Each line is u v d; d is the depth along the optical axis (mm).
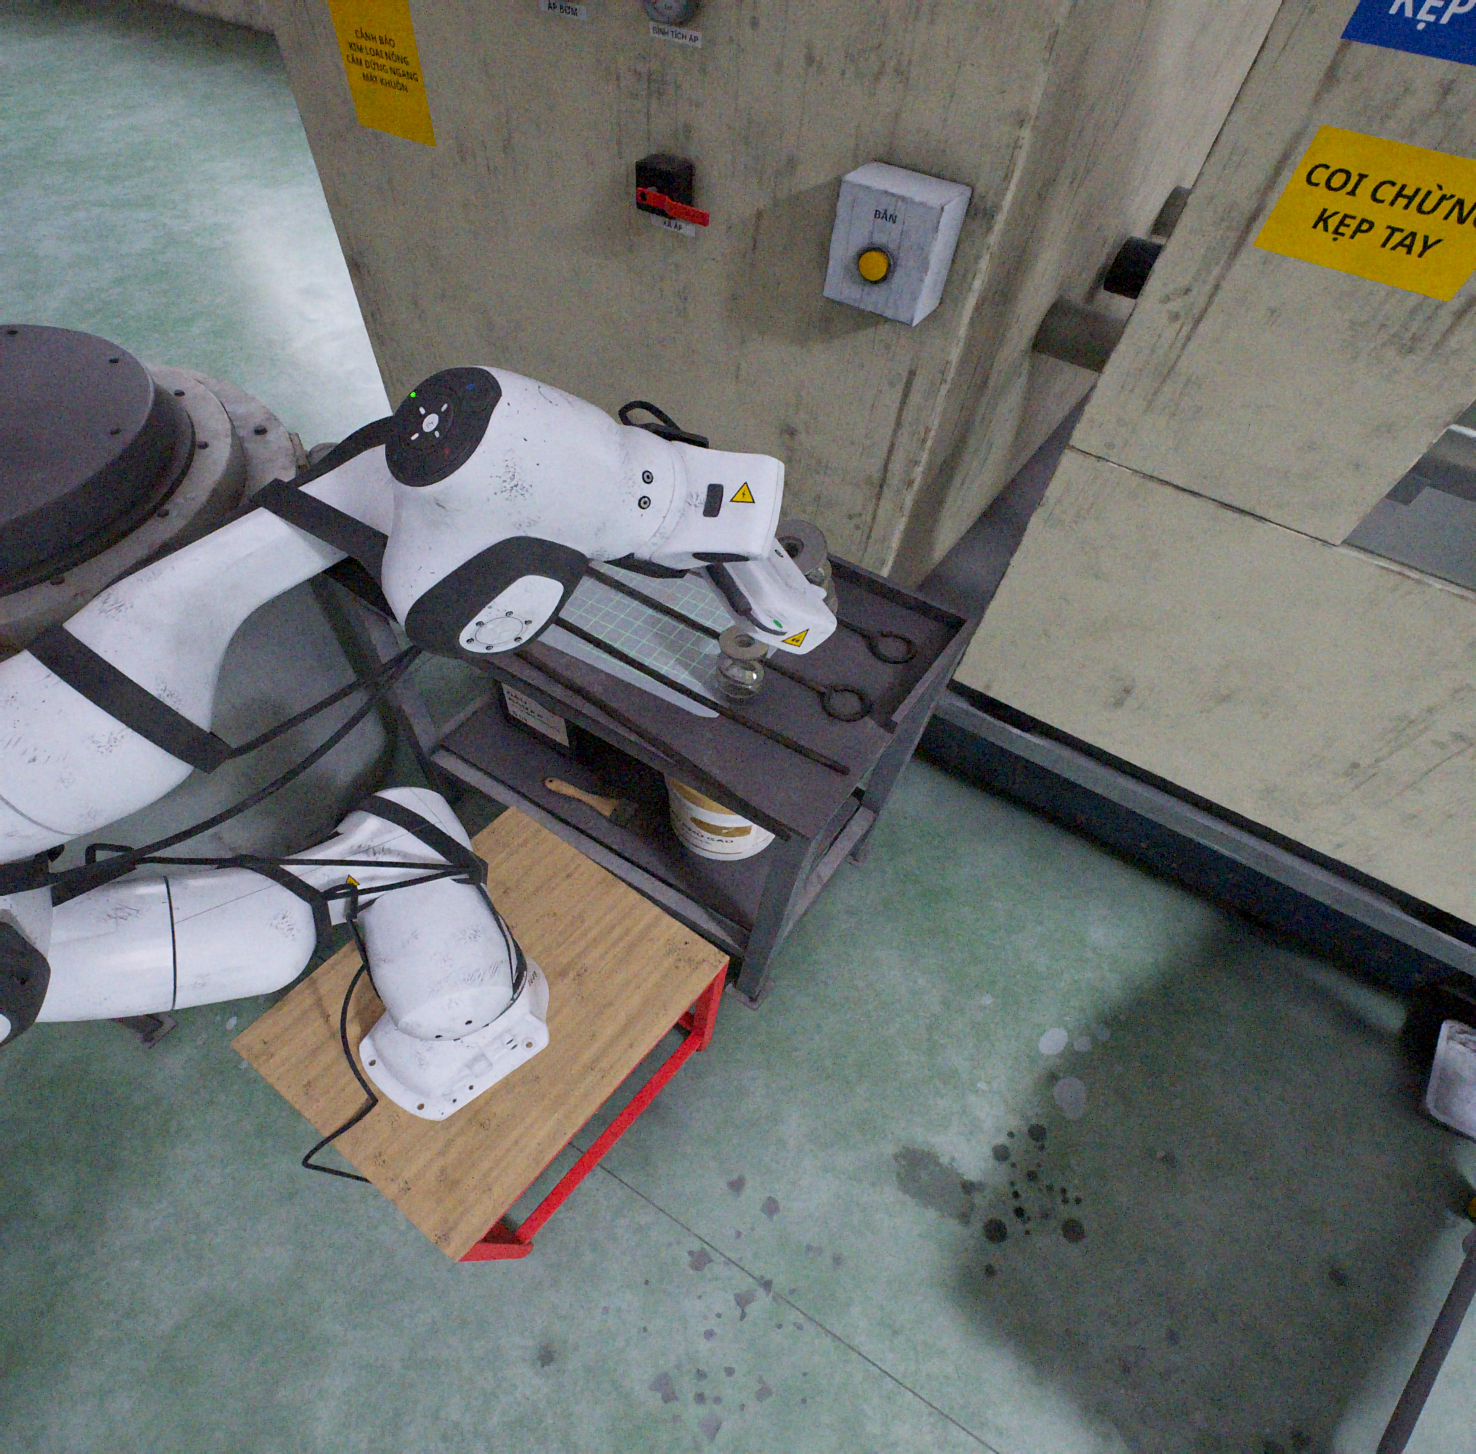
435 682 1995
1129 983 1614
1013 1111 1468
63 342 1261
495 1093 964
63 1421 1167
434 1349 1236
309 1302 1265
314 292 3069
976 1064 1515
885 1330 1271
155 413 1180
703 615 1160
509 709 1595
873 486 1252
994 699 1402
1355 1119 1476
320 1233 1320
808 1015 1558
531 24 1019
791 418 1244
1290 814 1176
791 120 936
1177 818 1279
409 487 415
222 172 3683
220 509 1219
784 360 1177
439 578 455
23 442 1113
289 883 655
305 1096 954
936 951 1641
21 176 3604
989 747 1766
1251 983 1622
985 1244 1344
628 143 1065
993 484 1709
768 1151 1417
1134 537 1006
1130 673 1156
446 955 676
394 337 1629
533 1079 975
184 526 1155
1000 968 1624
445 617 464
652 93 1001
